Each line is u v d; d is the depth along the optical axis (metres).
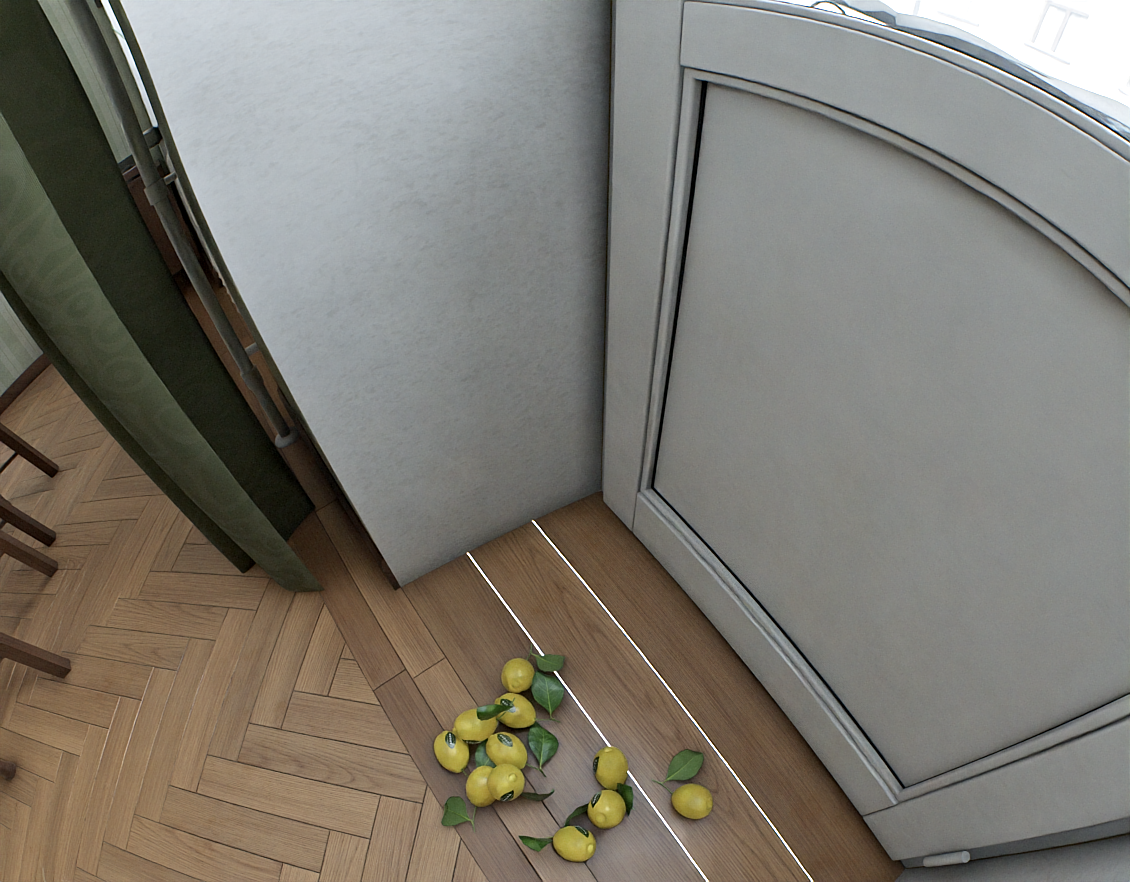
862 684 0.649
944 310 0.268
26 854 0.778
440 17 0.133
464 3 0.121
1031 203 0.133
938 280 0.252
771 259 0.355
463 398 0.626
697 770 0.799
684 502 0.756
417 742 0.839
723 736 0.841
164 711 0.855
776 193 0.293
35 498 1.039
